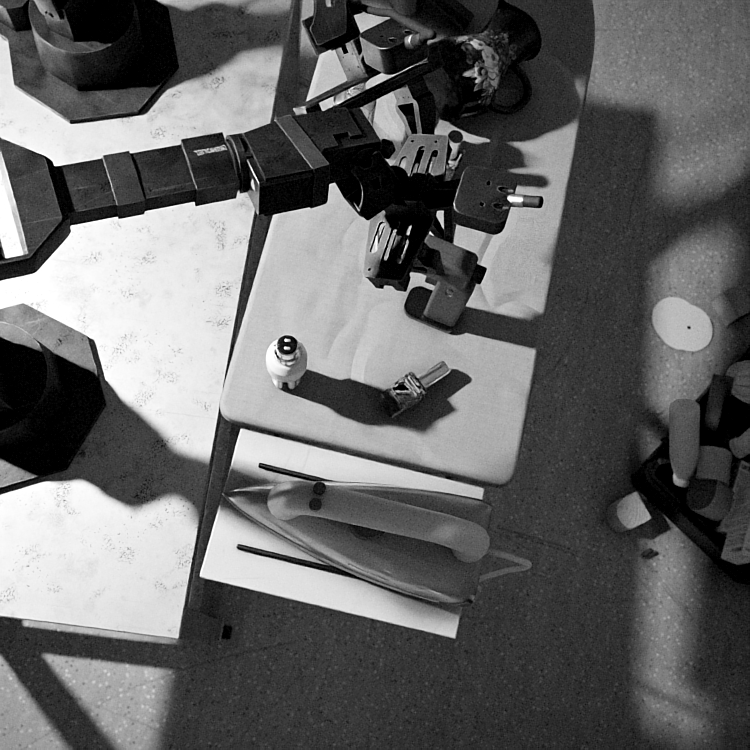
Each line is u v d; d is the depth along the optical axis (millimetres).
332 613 1808
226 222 1149
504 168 1143
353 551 942
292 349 925
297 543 993
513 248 1113
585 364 2006
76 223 702
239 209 1155
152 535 1035
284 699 1755
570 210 2107
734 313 2014
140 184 705
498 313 1088
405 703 1775
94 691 1726
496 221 780
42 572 1012
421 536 878
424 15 1194
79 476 1045
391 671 1789
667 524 1924
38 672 1726
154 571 1024
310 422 1029
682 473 1840
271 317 1059
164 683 1742
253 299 1063
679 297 2073
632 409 1988
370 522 876
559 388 1984
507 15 1129
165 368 1089
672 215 2129
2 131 1153
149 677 1743
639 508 1862
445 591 949
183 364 1093
